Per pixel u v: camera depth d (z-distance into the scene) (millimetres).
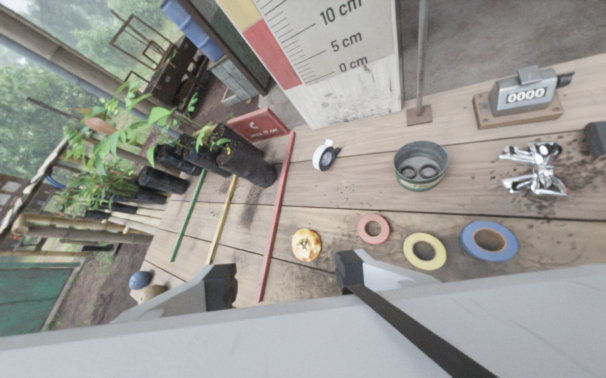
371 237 363
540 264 258
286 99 2116
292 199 532
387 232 352
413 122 425
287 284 442
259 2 292
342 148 508
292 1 283
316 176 518
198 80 3633
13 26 828
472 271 290
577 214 258
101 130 572
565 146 289
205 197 779
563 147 289
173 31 11768
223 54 2069
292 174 569
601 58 305
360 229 380
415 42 1470
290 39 337
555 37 998
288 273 451
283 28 322
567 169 278
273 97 2281
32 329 3205
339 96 445
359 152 476
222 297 73
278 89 2291
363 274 77
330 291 386
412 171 389
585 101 296
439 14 1452
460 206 328
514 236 265
